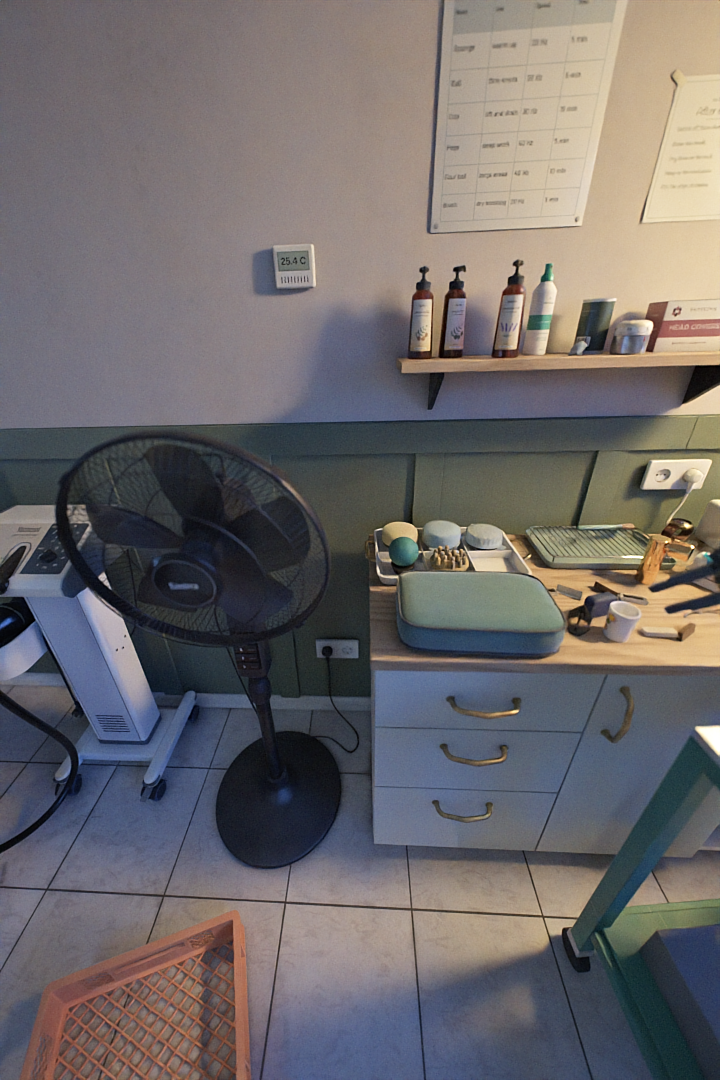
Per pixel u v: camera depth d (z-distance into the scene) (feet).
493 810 3.026
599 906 2.479
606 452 3.226
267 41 2.242
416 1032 2.622
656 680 2.288
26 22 2.255
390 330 2.910
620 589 2.747
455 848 3.540
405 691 2.441
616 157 2.399
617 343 2.527
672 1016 2.211
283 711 4.875
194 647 4.582
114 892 3.337
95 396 3.253
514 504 3.520
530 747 2.639
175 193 2.591
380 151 2.441
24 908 3.258
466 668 2.230
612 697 2.373
